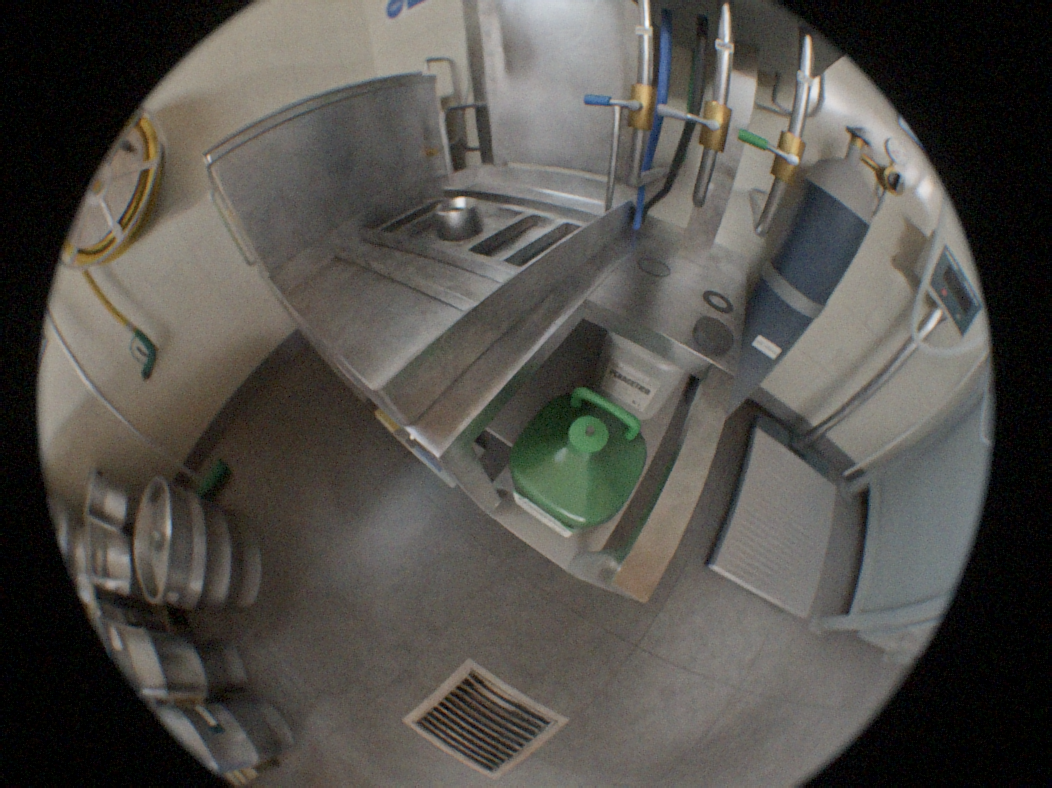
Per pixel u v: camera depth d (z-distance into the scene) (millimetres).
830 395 505
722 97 118
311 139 312
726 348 307
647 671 421
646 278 414
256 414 884
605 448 385
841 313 364
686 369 355
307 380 954
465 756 307
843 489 544
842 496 536
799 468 551
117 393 288
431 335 347
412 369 250
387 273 425
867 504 479
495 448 766
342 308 404
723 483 654
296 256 452
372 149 438
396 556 615
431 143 539
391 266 407
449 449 282
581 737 334
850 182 120
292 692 345
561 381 749
